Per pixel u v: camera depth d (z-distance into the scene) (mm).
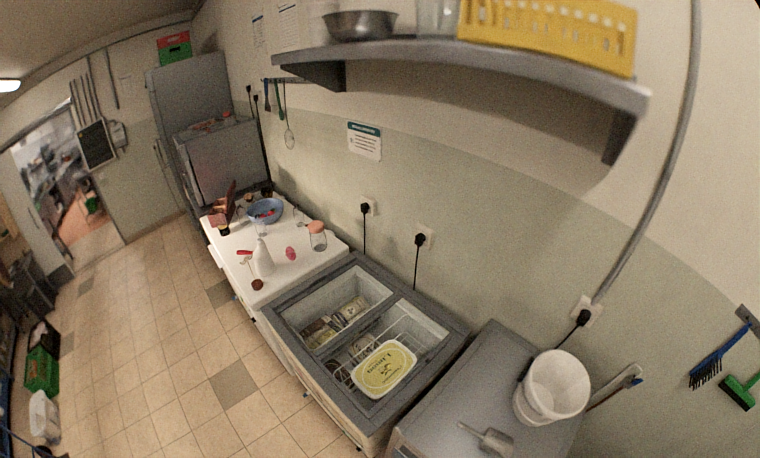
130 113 2206
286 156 1682
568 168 537
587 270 595
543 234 670
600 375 642
